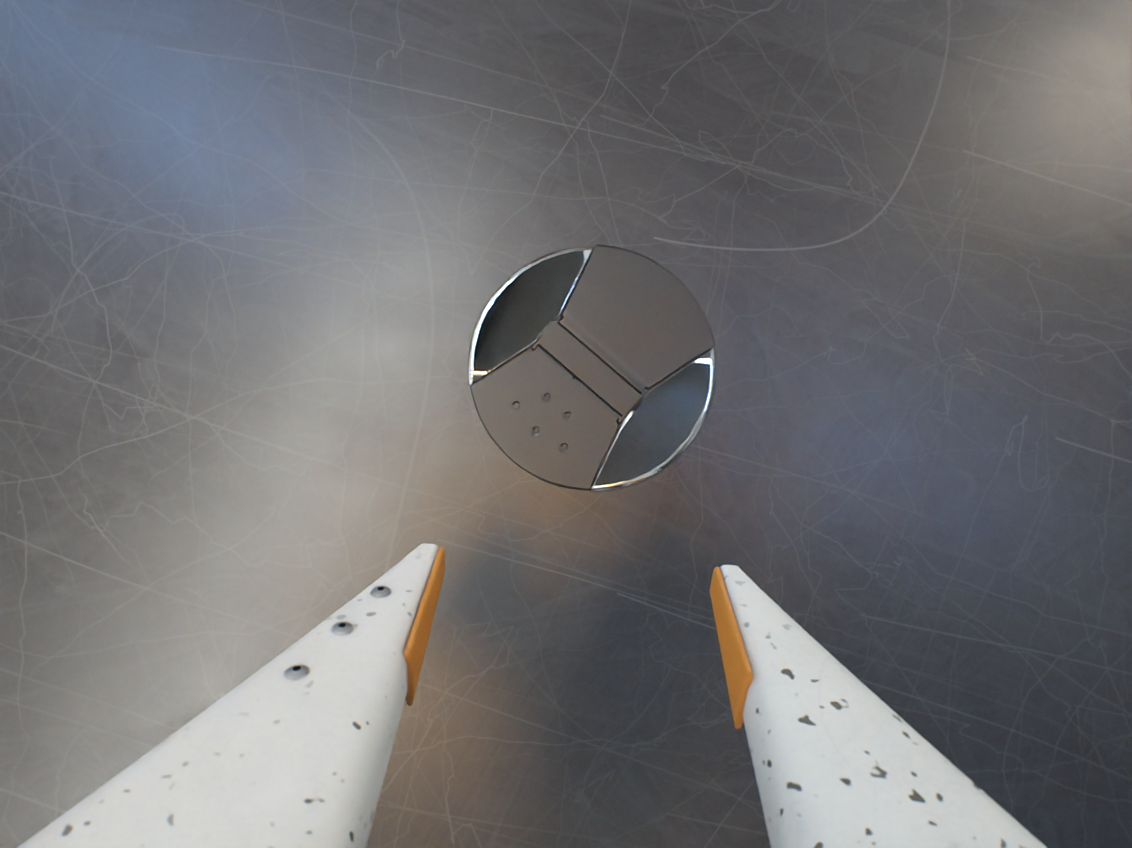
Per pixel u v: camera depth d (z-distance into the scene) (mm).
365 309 279
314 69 288
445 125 286
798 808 101
